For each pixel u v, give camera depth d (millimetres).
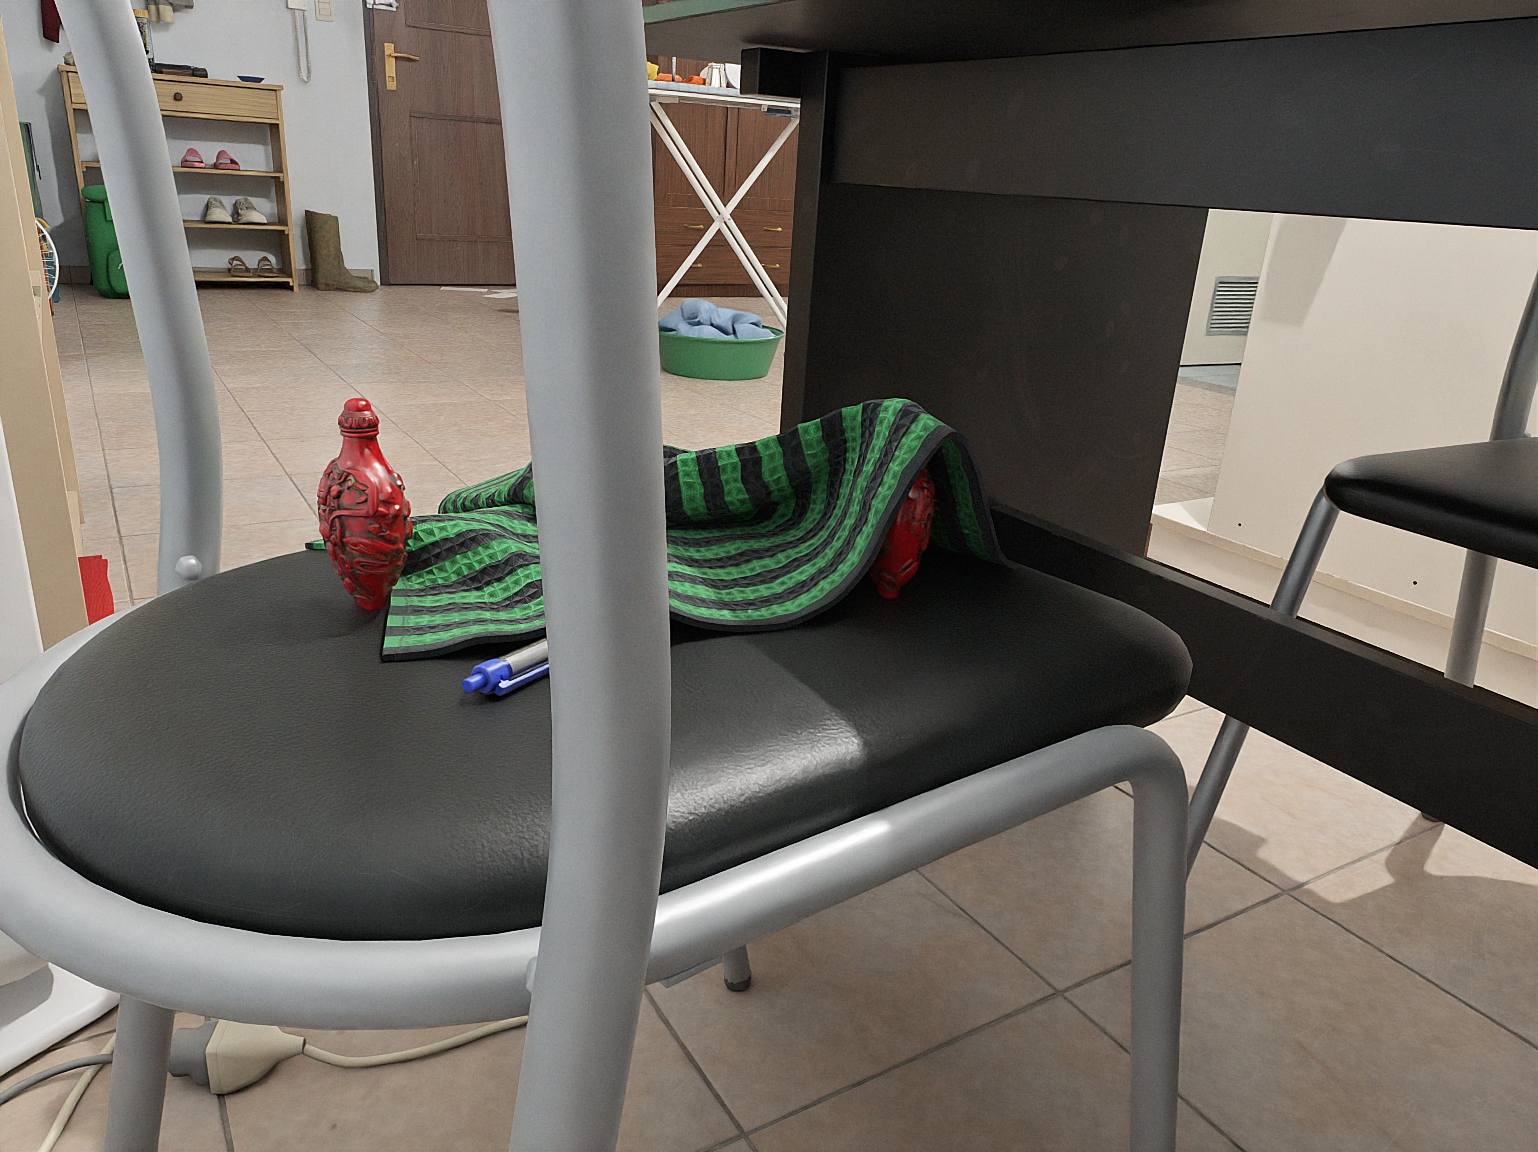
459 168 5422
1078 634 475
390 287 5351
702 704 389
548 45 185
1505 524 737
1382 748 782
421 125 5271
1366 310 1642
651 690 238
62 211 4662
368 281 5134
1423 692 752
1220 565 1918
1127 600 961
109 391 2864
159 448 516
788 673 417
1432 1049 903
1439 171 498
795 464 495
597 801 242
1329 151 539
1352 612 1726
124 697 373
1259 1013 930
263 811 317
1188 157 606
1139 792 449
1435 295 1557
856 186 901
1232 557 1896
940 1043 875
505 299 5189
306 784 328
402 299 4960
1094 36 715
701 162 5493
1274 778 1309
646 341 211
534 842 315
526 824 319
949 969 957
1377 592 1681
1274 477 1804
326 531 431
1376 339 1635
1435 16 570
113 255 4320
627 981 260
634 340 208
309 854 305
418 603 451
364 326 4153
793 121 3553
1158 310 1135
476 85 5341
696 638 442
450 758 345
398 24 5085
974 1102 821
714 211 3549
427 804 323
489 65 5343
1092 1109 822
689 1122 788
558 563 224
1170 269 1125
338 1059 810
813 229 897
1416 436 1604
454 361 3579
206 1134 756
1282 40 552
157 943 287
